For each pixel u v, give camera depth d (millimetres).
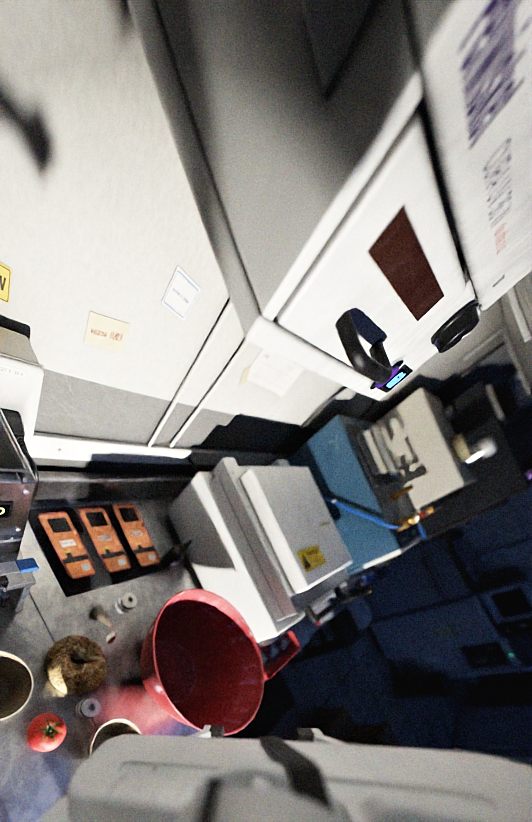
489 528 2971
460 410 1162
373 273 193
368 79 139
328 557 721
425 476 983
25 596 451
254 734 1967
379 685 3256
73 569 558
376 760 133
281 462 817
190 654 687
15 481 239
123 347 413
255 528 632
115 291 355
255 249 176
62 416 462
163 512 784
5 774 431
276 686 2248
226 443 756
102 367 423
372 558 849
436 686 3154
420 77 134
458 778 117
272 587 650
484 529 2992
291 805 78
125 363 434
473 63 139
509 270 274
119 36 242
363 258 180
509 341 955
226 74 168
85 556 581
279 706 2200
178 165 302
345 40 139
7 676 454
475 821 83
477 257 238
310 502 748
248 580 665
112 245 322
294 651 937
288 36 151
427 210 177
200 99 177
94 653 522
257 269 178
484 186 190
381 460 873
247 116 166
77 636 520
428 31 129
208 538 704
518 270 281
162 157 293
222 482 650
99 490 625
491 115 160
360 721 2809
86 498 630
